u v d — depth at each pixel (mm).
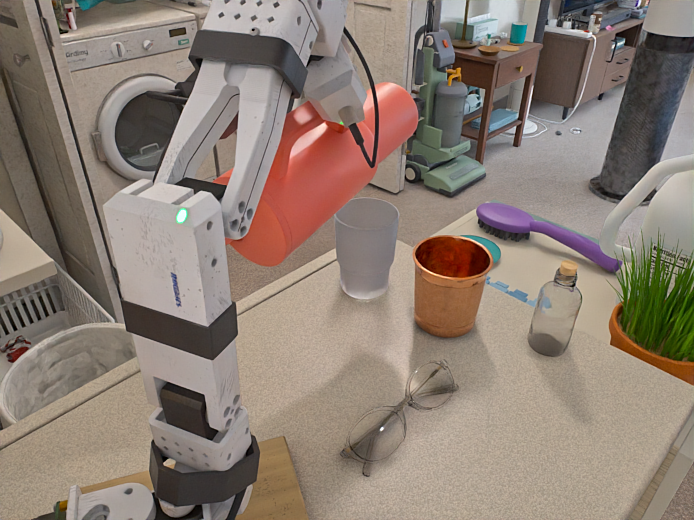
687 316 572
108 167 2316
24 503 431
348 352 566
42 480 447
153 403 332
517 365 551
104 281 1814
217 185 290
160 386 327
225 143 2689
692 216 646
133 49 2186
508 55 2781
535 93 3668
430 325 580
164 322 287
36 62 1432
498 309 622
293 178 426
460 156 2954
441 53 2590
